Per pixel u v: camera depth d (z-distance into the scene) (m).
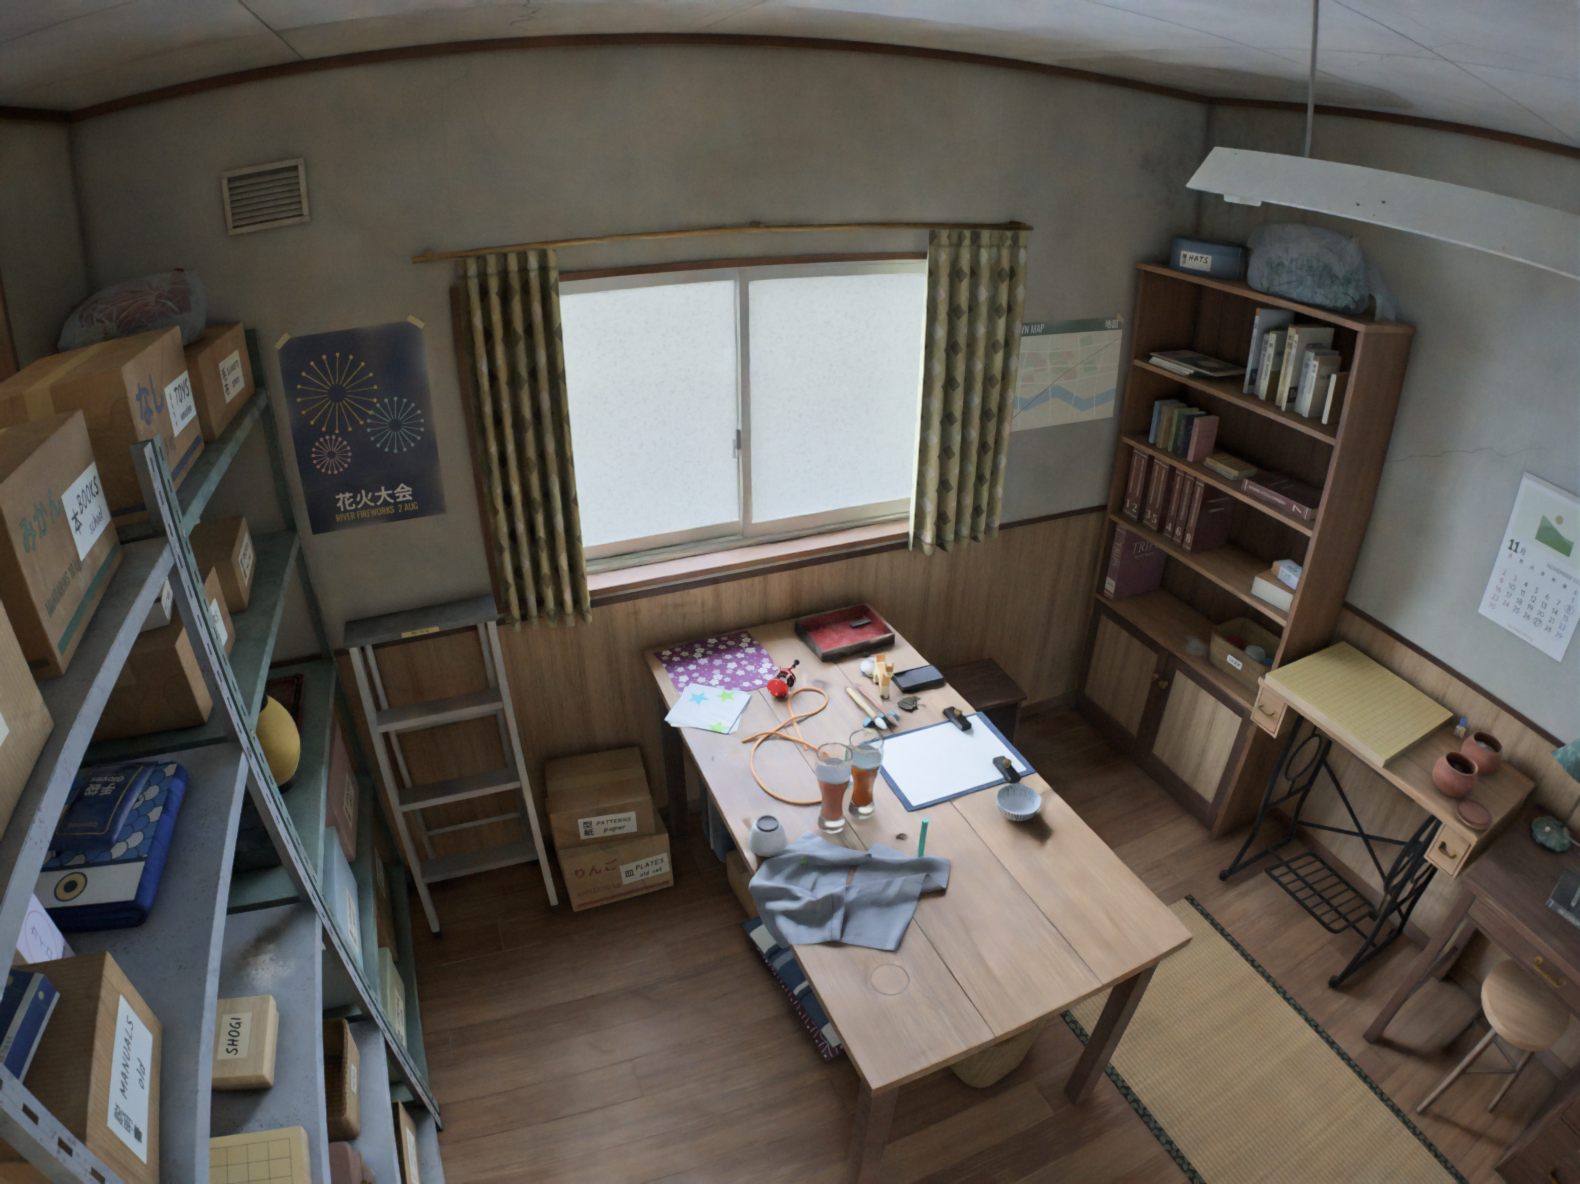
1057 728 3.297
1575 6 0.504
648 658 2.476
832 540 2.636
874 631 2.592
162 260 1.577
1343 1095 1.751
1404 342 1.950
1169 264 2.595
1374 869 2.329
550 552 2.272
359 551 2.079
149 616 1.202
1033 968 1.501
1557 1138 1.222
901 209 2.224
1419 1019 1.910
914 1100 1.930
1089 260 2.524
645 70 1.819
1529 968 1.404
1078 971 1.485
